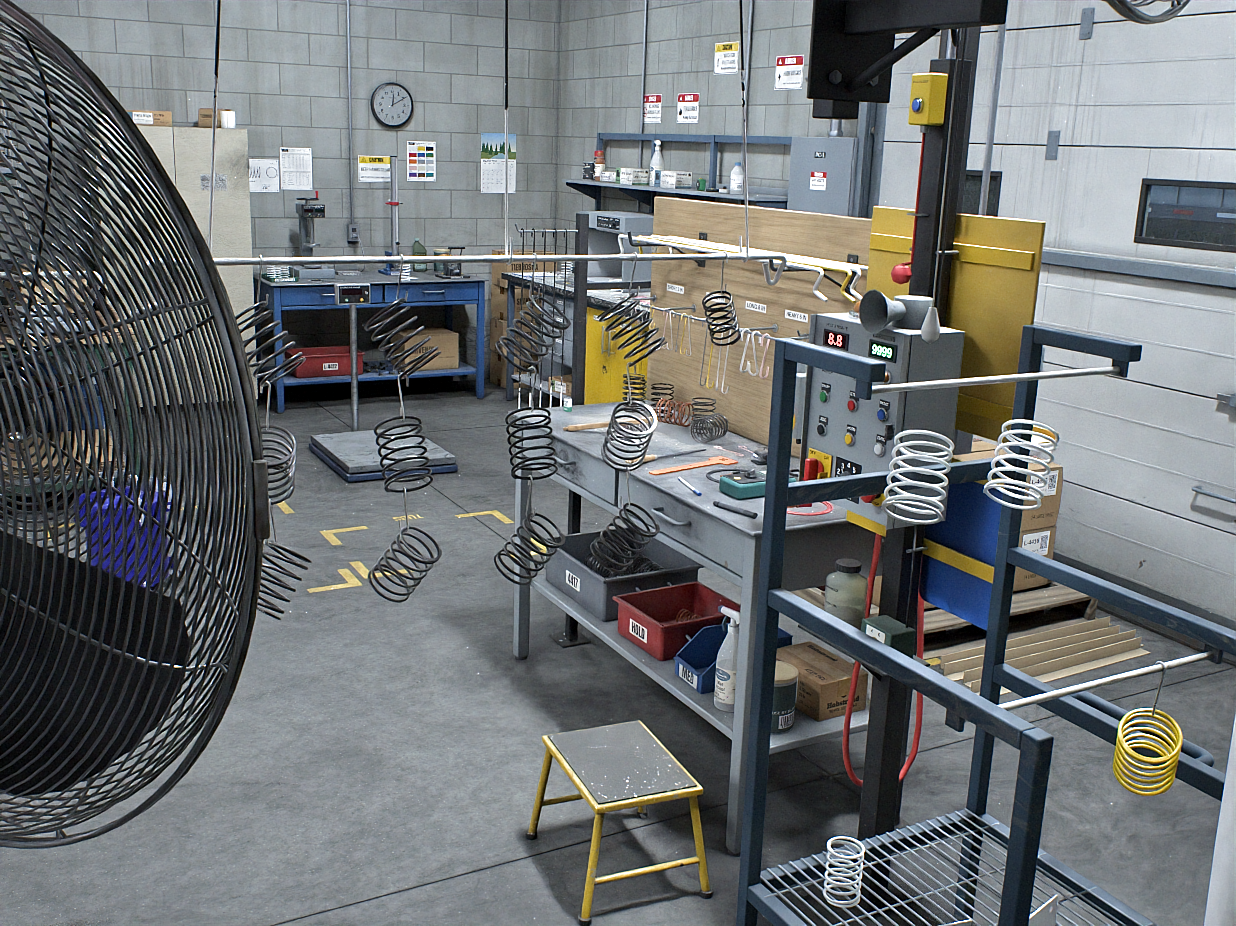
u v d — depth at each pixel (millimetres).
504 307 8992
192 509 1079
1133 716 1660
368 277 8334
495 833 3260
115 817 3273
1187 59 4506
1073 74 4960
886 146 5965
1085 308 4956
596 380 7436
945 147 2481
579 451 3771
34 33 904
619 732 3201
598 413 4165
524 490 4193
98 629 1047
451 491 6395
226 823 3263
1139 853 3272
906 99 5814
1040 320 5165
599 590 3931
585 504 6248
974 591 2627
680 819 3359
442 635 4544
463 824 3298
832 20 1381
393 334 1905
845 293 3151
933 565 2731
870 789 2867
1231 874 84
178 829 3228
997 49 2949
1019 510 1973
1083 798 3544
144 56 7753
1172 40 4555
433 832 3255
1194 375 4549
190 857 3106
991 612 2026
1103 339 1786
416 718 3889
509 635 4565
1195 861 3244
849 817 3399
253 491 911
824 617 1659
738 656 3077
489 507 6141
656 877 3090
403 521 5870
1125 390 4823
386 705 3970
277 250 8434
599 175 8176
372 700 4002
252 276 7935
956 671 4362
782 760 3703
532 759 3657
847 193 6120
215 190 7701
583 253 4163
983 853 3246
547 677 4219
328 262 1861
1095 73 4866
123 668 1040
